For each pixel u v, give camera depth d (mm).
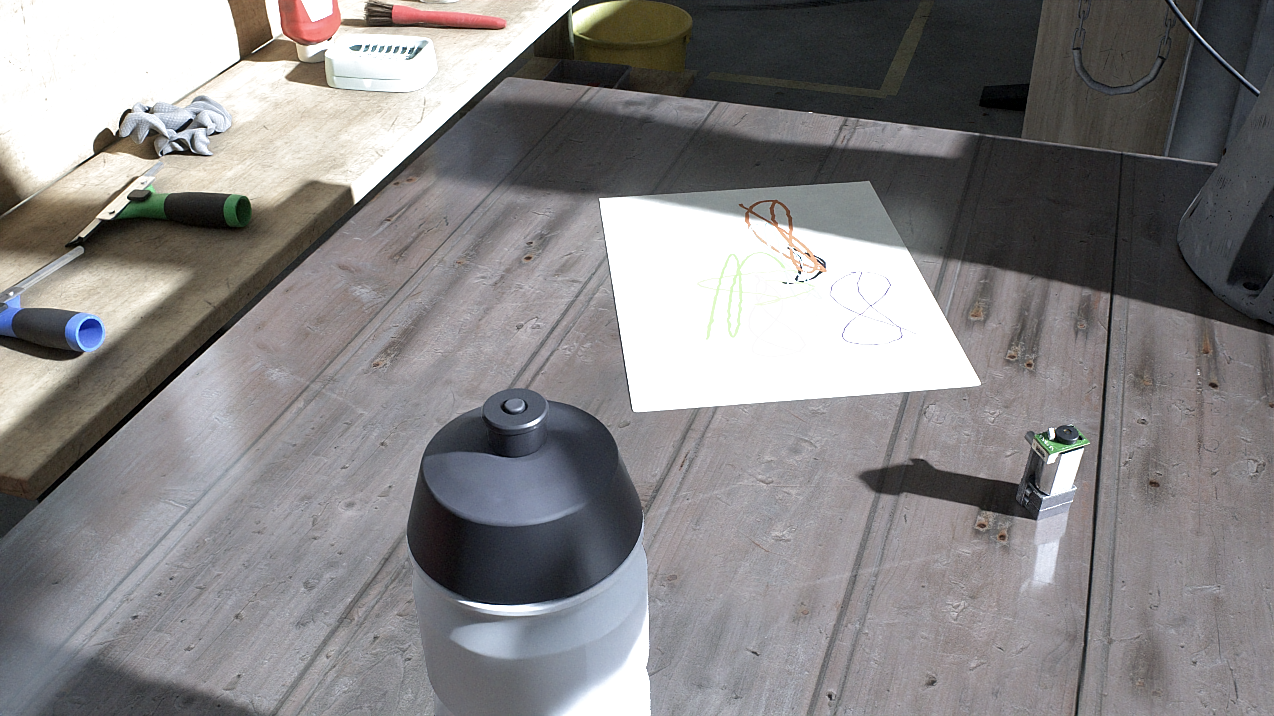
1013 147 1047
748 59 3253
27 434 998
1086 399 759
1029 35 3354
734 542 664
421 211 978
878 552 655
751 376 786
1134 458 712
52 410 1024
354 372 801
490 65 1624
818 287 871
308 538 675
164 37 1506
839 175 1012
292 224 1276
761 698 578
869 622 615
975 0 3588
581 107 1135
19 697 588
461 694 385
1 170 1299
